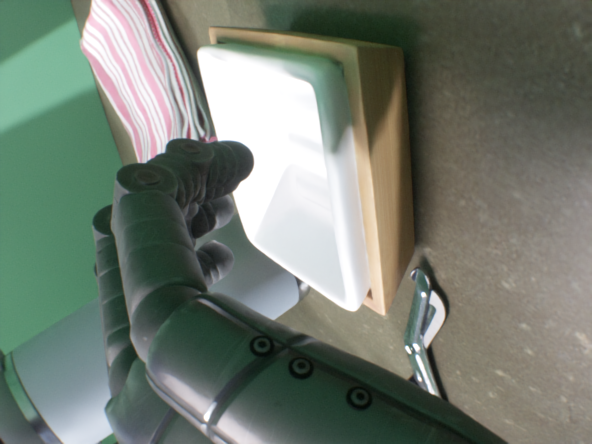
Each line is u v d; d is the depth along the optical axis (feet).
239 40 0.633
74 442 0.813
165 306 0.238
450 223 0.664
